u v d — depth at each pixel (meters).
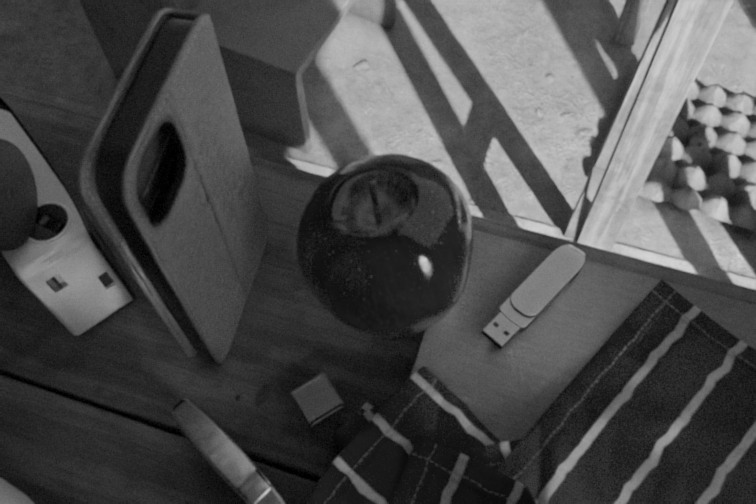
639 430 0.317
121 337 0.352
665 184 1.281
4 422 0.334
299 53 1.182
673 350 0.336
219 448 0.282
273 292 0.362
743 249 1.258
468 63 1.479
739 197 1.273
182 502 0.315
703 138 1.336
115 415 0.335
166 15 0.250
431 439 0.312
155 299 0.286
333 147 1.386
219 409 0.334
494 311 0.349
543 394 0.329
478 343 0.341
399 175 0.296
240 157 0.310
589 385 0.328
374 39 1.517
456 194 0.295
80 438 0.330
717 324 0.341
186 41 0.238
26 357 0.349
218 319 0.323
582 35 1.507
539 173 1.345
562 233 1.273
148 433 0.330
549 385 0.331
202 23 0.247
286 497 0.315
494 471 0.295
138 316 0.358
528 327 0.344
